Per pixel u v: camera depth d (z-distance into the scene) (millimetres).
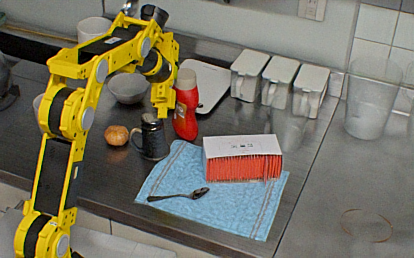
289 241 1357
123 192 1455
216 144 1475
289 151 1591
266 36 1780
